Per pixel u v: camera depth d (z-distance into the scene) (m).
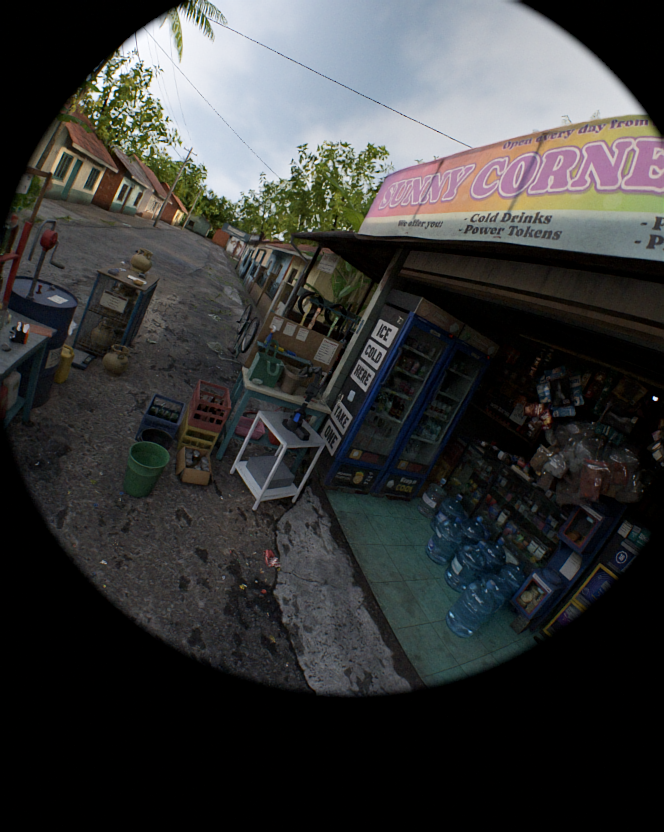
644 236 1.101
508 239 1.715
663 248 1.026
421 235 2.462
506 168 1.929
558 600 2.312
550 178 1.602
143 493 2.011
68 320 2.181
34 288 1.906
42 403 2.188
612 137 1.335
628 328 1.530
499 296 2.349
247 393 2.820
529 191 1.706
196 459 2.610
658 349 1.448
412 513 3.640
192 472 2.384
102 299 3.179
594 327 1.739
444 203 2.341
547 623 2.310
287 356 3.186
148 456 2.177
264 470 2.668
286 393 3.050
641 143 1.186
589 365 3.019
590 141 1.448
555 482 3.011
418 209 2.659
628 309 1.564
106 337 3.351
